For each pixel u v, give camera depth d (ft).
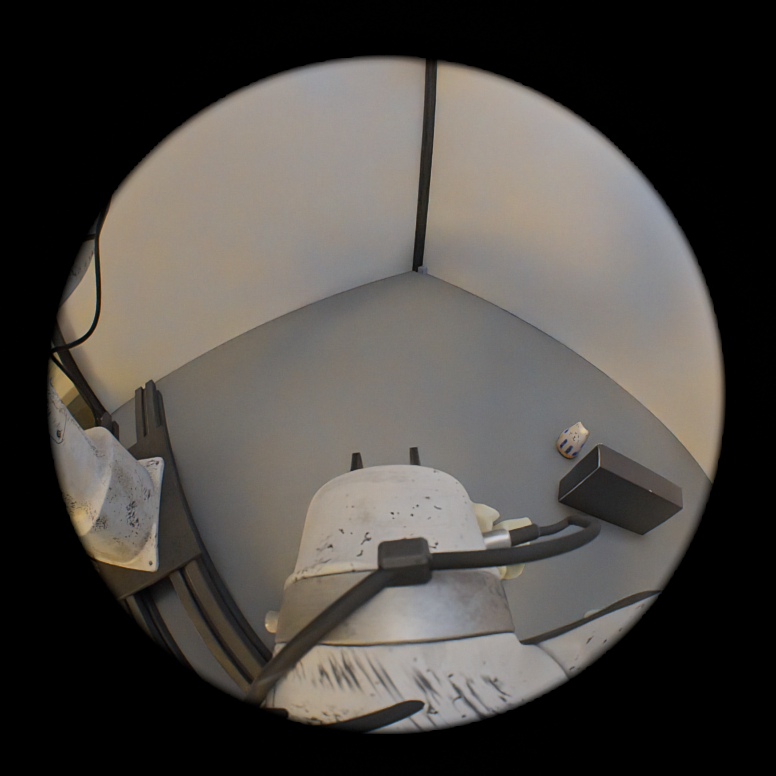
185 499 0.752
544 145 0.853
